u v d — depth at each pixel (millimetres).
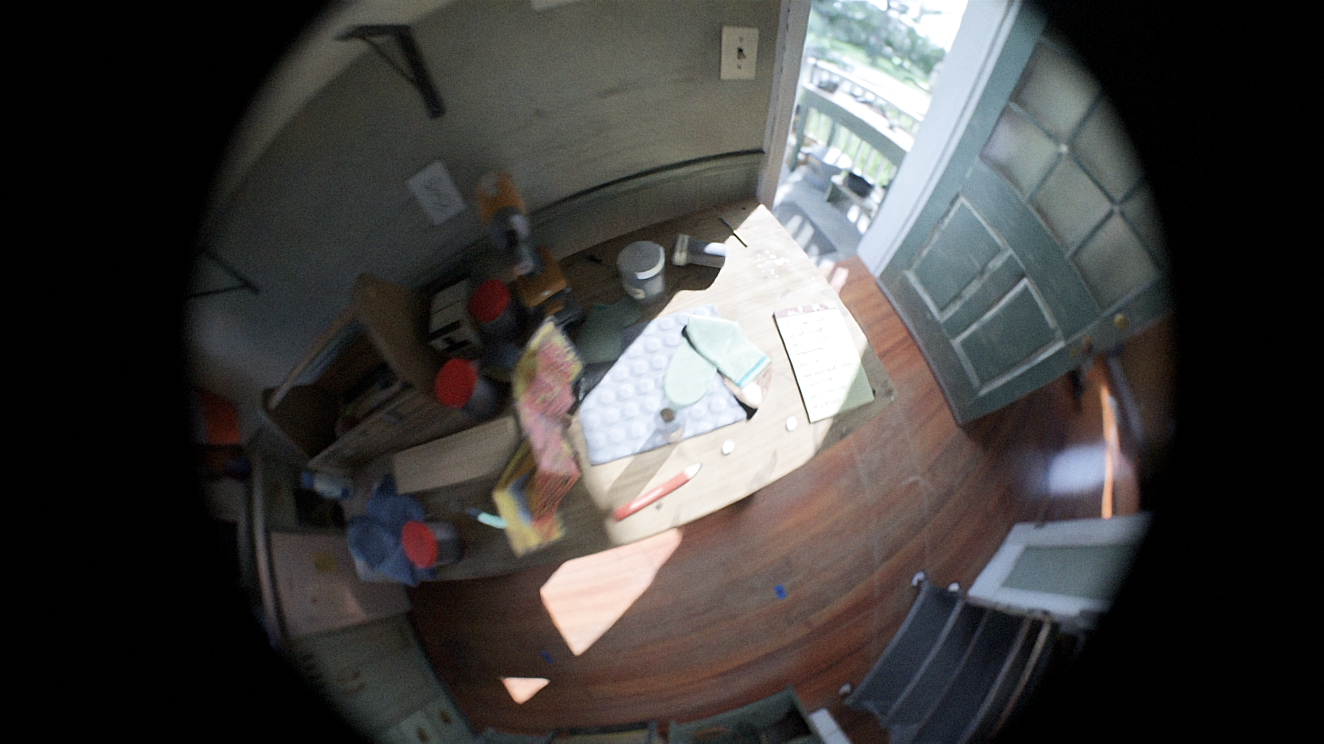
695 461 422
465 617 842
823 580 969
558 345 369
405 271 417
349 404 421
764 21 273
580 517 388
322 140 123
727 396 456
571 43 244
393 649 454
